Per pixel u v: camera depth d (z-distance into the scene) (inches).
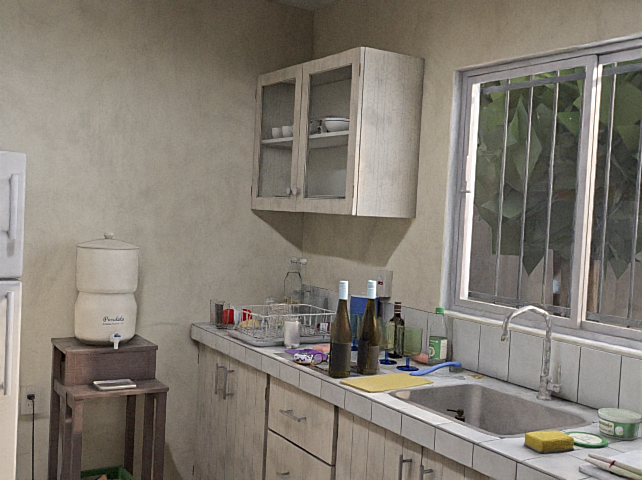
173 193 135.11
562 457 70.31
